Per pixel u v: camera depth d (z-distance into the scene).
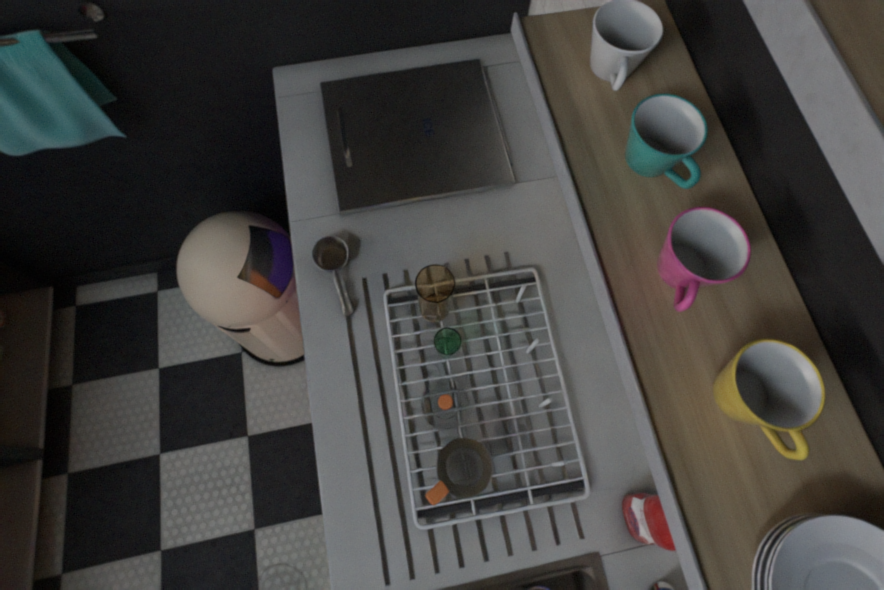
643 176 0.606
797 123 0.527
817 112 0.276
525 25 0.682
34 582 1.650
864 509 0.488
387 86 1.174
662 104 0.579
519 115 1.180
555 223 1.088
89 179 1.447
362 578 0.856
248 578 1.662
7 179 1.385
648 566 0.871
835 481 0.496
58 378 1.865
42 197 1.479
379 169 1.099
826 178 0.505
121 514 1.718
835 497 0.491
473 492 0.807
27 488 1.650
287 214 1.830
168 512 1.723
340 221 1.079
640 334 0.541
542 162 1.138
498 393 0.963
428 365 0.980
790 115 0.534
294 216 1.080
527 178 1.123
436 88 1.175
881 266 0.466
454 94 1.170
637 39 0.641
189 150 1.420
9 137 1.139
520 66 1.228
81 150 1.338
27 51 0.975
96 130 1.189
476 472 0.894
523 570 0.863
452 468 0.895
